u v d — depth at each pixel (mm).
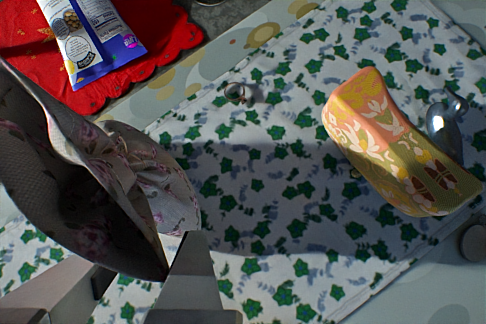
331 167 255
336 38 282
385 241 238
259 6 403
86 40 385
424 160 152
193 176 263
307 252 241
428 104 260
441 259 233
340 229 243
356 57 276
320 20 288
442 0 283
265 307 235
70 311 90
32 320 75
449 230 236
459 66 266
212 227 252
